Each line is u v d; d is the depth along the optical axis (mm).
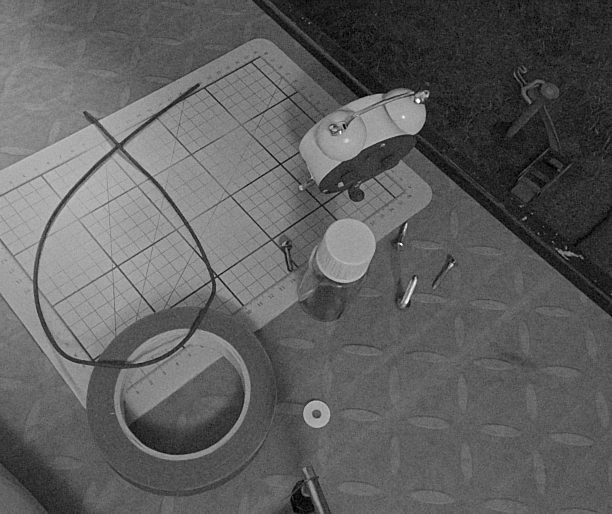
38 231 497
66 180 521
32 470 418
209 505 414
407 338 477
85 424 433
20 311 466
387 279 499
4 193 512
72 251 491
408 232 521
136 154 538
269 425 420
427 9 2107
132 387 444
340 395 453
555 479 436
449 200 539
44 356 454
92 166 526
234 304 478
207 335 443
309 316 480
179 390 448
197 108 566
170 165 535
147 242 499
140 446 407
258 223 513
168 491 401
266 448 432
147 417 438
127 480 410
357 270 409
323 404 447
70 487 415
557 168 1766
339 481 425
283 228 513
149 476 400
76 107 561
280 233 510
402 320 483
